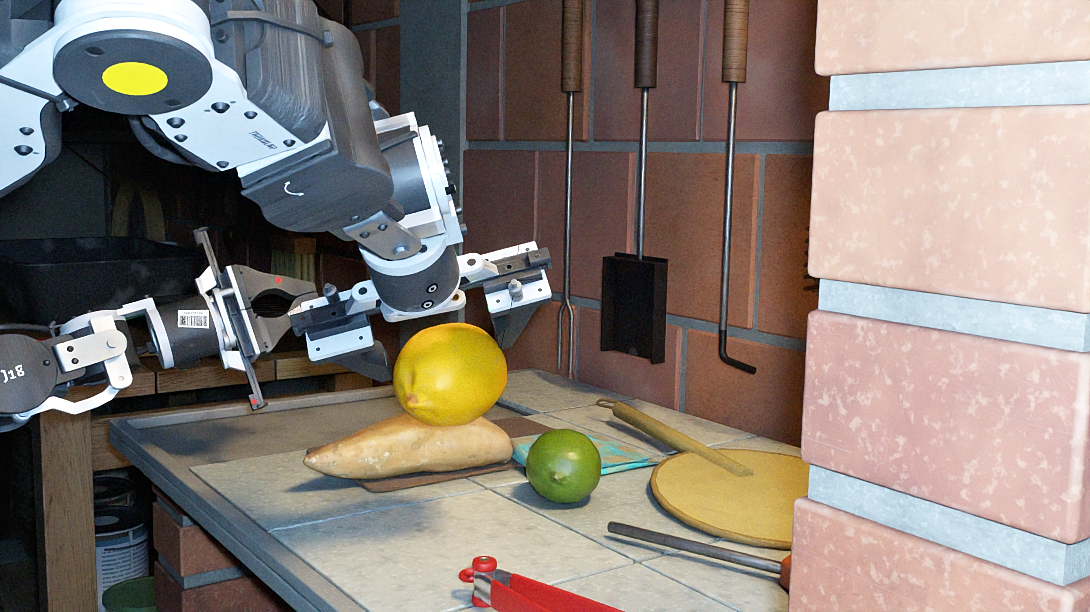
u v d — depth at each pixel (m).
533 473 0.880
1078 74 0.290
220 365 1.690
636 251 1.302
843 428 0.357
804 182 1.076
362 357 0.743
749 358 1.154
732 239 1.162
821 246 0.360
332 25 0.542
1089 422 0.292
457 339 0.758
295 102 0.464
